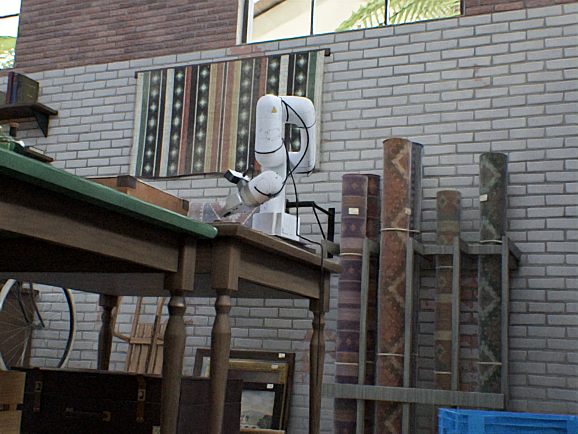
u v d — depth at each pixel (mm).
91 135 5153
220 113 4743
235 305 4502
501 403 3380
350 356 3775
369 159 4325
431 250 3859
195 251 1924
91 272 2001
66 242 1514
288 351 4320
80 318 4928
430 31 4312
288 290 2405
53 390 2270
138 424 2135
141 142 4945
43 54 5451
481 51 4170
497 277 3760
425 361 4003
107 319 2978
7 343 4834
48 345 4992
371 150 4328
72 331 4832
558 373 3735
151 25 5108
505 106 4067
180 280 1869
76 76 5296
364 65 4436
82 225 1559
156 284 2452
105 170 5052
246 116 4667
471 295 3969
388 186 3836
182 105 4869
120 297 4565
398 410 3648
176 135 4847
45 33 5483
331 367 4201
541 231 3883
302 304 4334
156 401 2125
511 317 3867
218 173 4702
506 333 3438
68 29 5401
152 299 4737
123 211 1654
